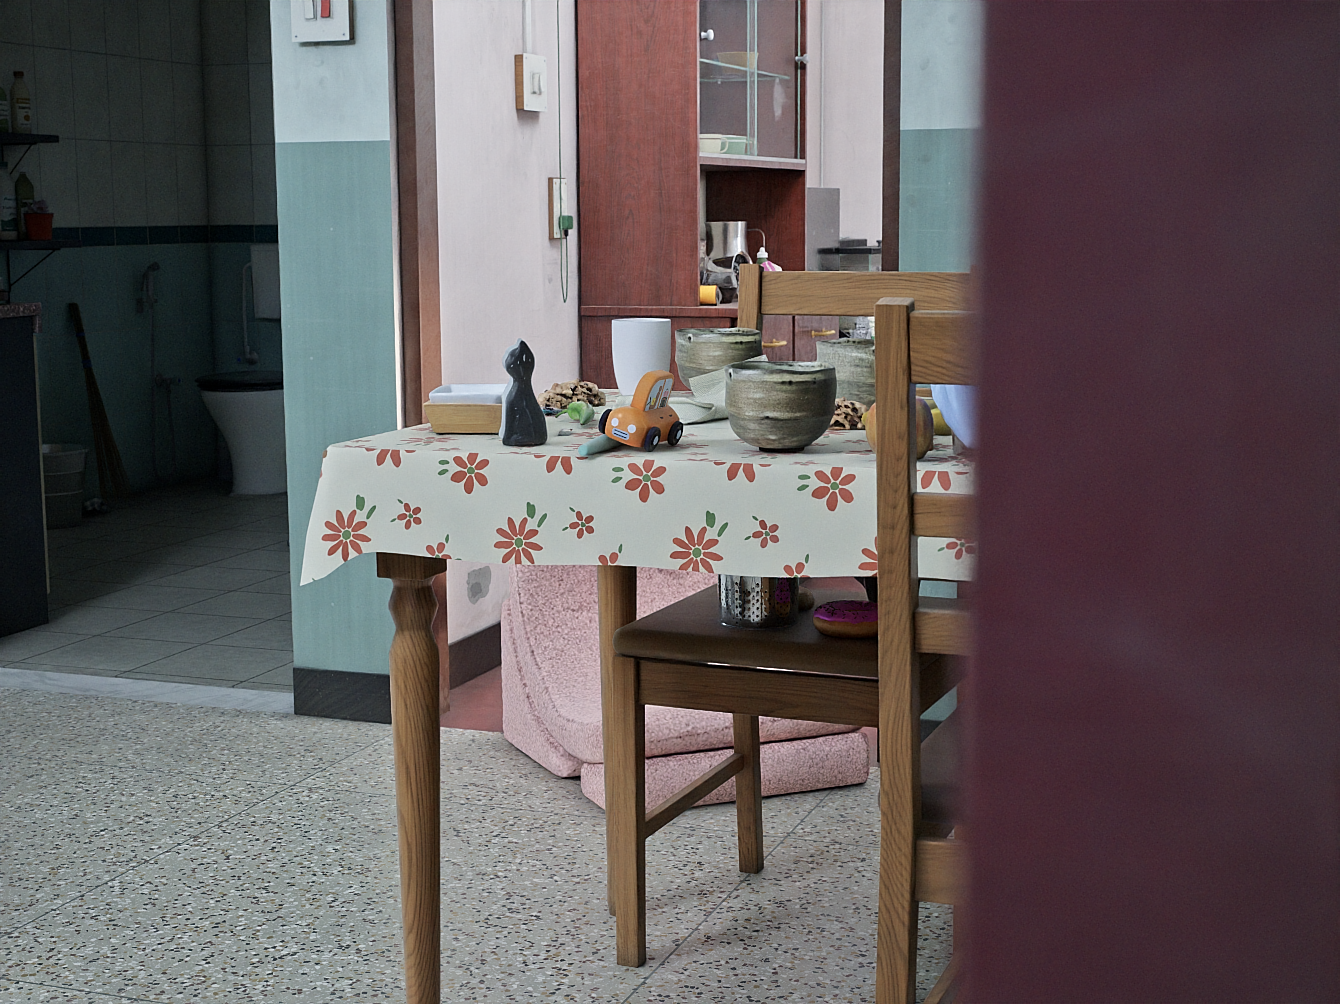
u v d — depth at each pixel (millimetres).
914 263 3487
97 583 5494
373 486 2149
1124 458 143
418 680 2222
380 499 2147
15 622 4844
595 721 3417
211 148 7595
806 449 2120
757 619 2604
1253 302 139
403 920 2280
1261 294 139
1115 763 147
